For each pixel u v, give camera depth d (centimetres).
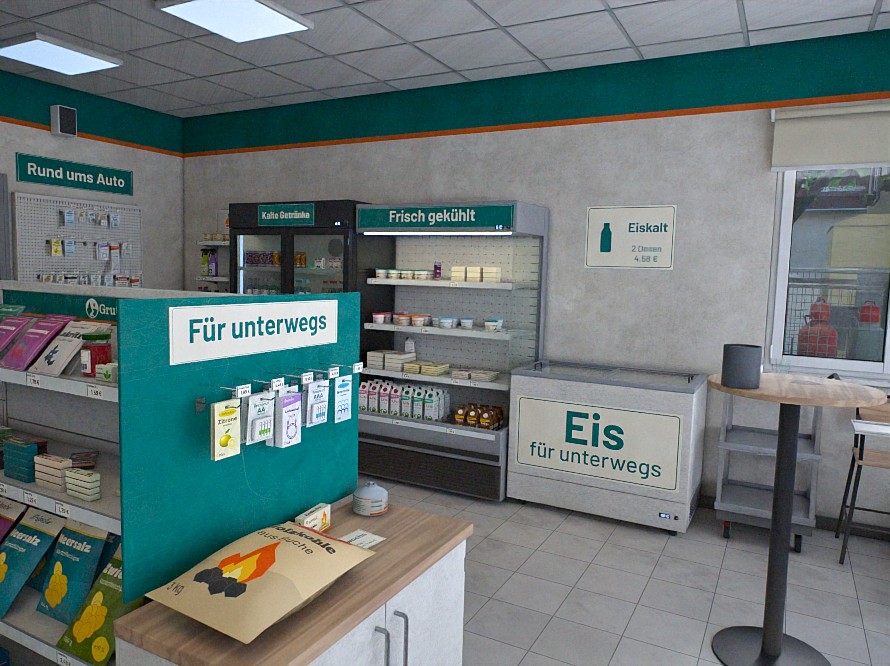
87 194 546.5
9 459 174.8
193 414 150.4
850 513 340.1
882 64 359.4
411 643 169.7
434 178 498.3
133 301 134.7
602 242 439.9
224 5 339.7
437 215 430.9
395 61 436.9
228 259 600.2
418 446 432.5
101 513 152.2
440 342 494.1
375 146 521.9
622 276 435.3
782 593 249.3
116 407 197.4
